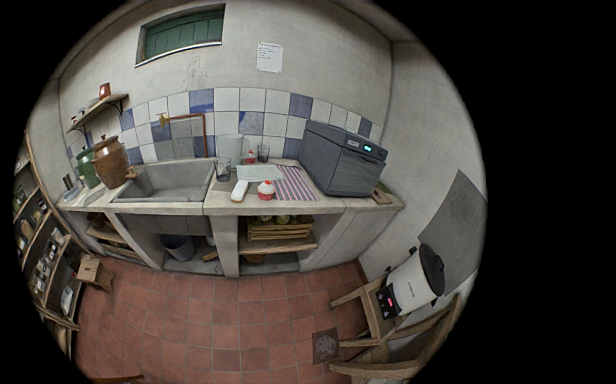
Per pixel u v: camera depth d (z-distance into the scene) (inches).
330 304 32.03
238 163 28.77
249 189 22.50
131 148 28.16
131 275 34.66
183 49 13.82
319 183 23.51
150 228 23.57
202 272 39.55
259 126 29.29
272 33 12.94
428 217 13.60
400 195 24.41
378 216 25.83
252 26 11.52
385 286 17.41
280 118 27.98
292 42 14.38
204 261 41.04
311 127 23.92
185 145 30.79
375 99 20.56
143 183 29.17
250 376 15.84
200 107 24.99
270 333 27.08
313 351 20.69
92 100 10.84
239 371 17.14
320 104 24.93
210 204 19.14
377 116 24.16
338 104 24.47
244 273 40.54
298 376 14.49
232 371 16.99
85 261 21.92
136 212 18.42
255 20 10.08
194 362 17.62
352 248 35.71
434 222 11.31
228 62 18.48
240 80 21.82
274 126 29.34
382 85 16.31
